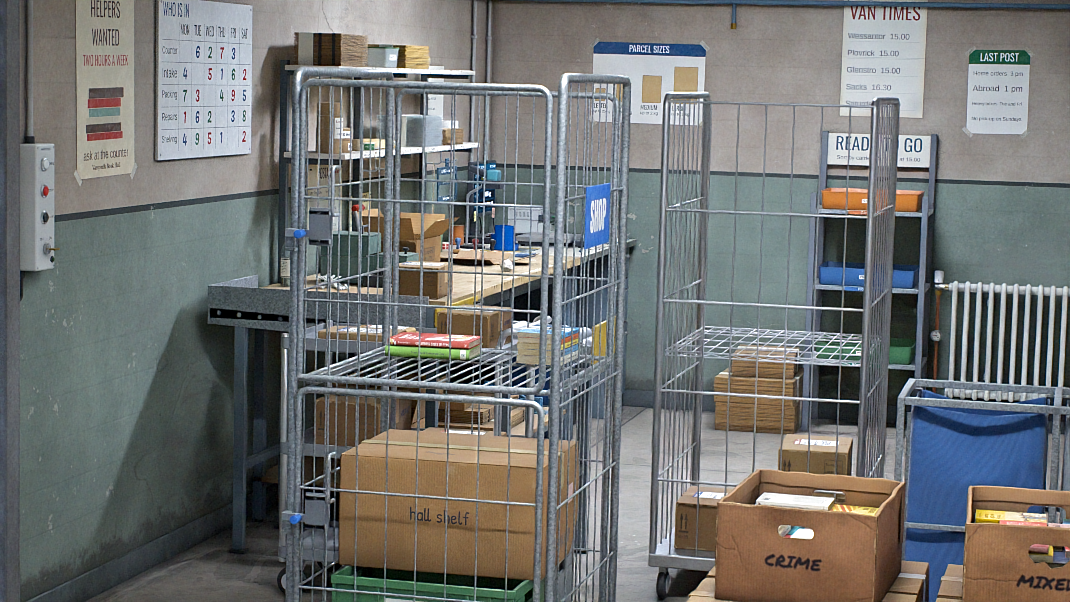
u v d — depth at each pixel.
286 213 8.387
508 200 11.429
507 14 11.332
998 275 10.819
